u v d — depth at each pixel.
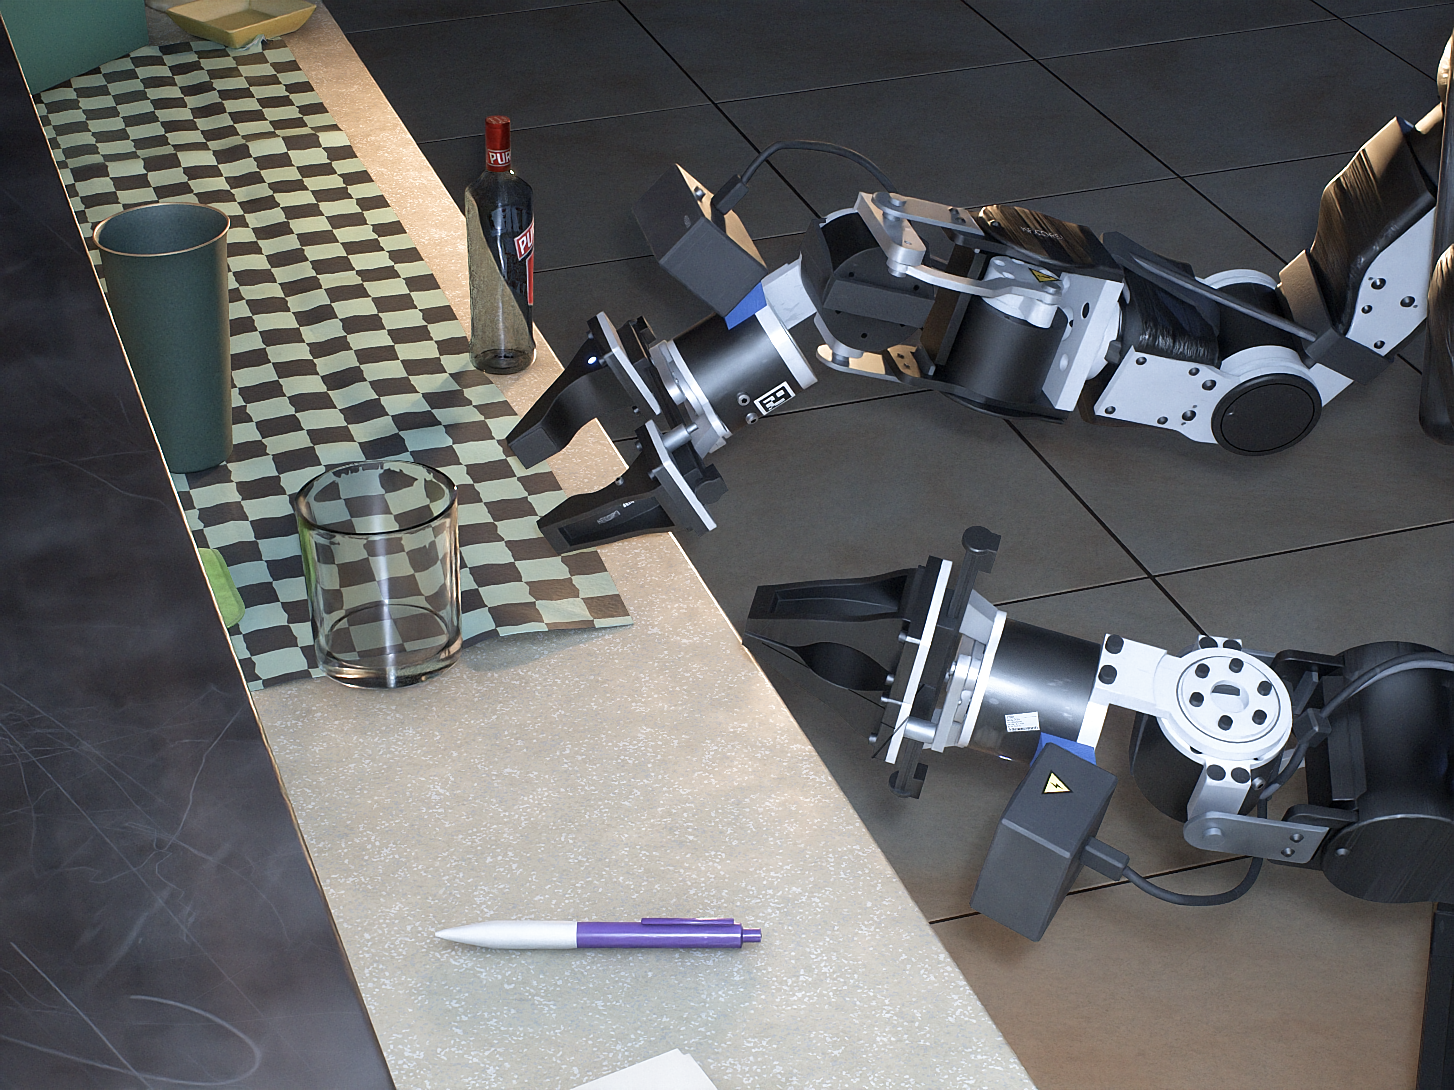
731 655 1.580
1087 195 4.472
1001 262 1.568
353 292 1.983
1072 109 4.776
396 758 1.502
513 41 5.114
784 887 1.399
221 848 0.611
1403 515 3.601
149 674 0.670
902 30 5.113
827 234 1.541
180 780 0.633
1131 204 4.439
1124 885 2.964
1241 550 3.537
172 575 0.708
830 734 3.214
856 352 1.551
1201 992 2.814
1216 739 1.256
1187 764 1.265
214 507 1.732
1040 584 3.479
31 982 0.574
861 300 1.523
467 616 1.614
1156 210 4.417
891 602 1.292
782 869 1.412
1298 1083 2.697
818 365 3.995
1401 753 1.273
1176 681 1.272
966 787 3.120
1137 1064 2.726
